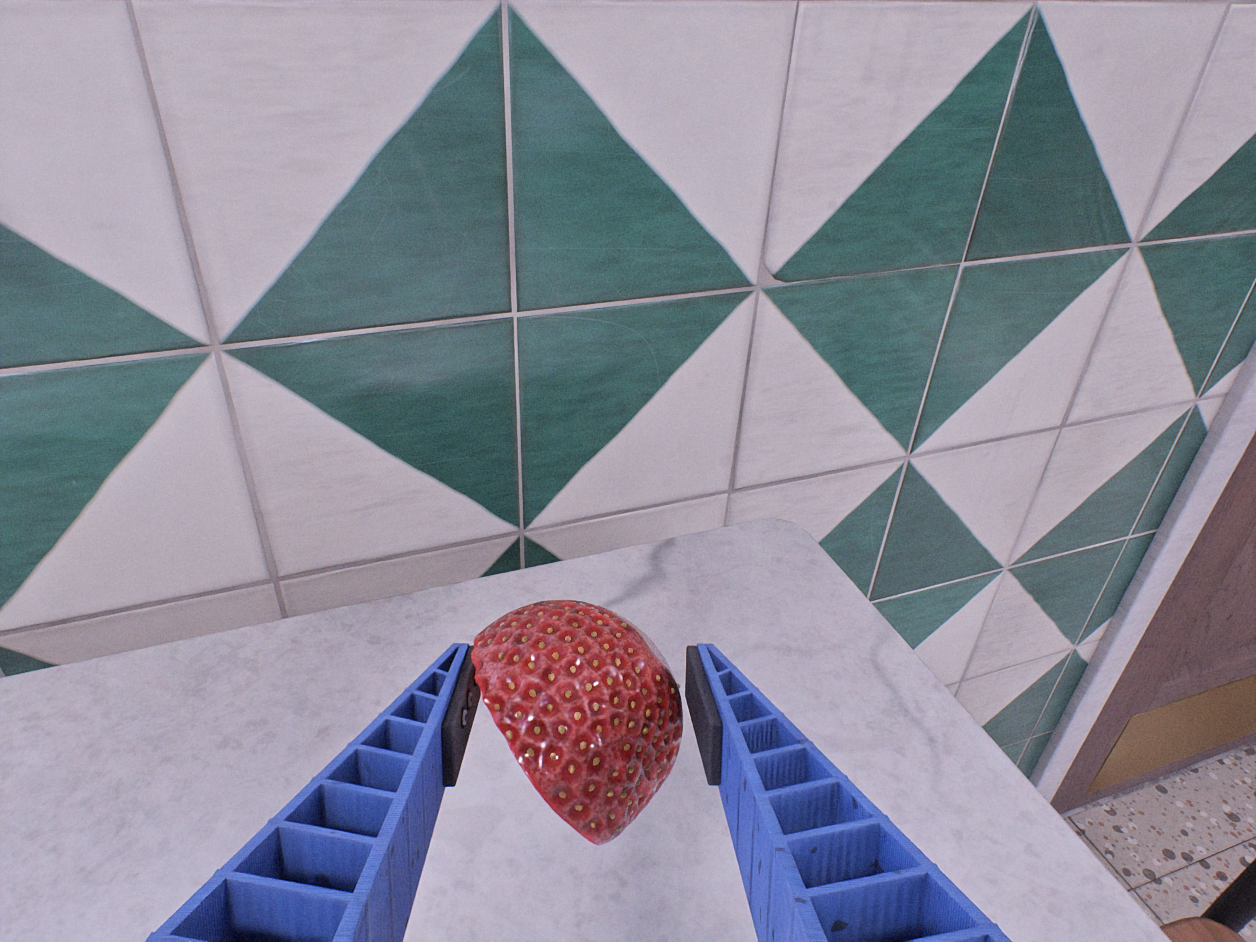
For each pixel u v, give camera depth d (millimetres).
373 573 521
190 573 476
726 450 568
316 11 351
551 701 136
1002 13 461
